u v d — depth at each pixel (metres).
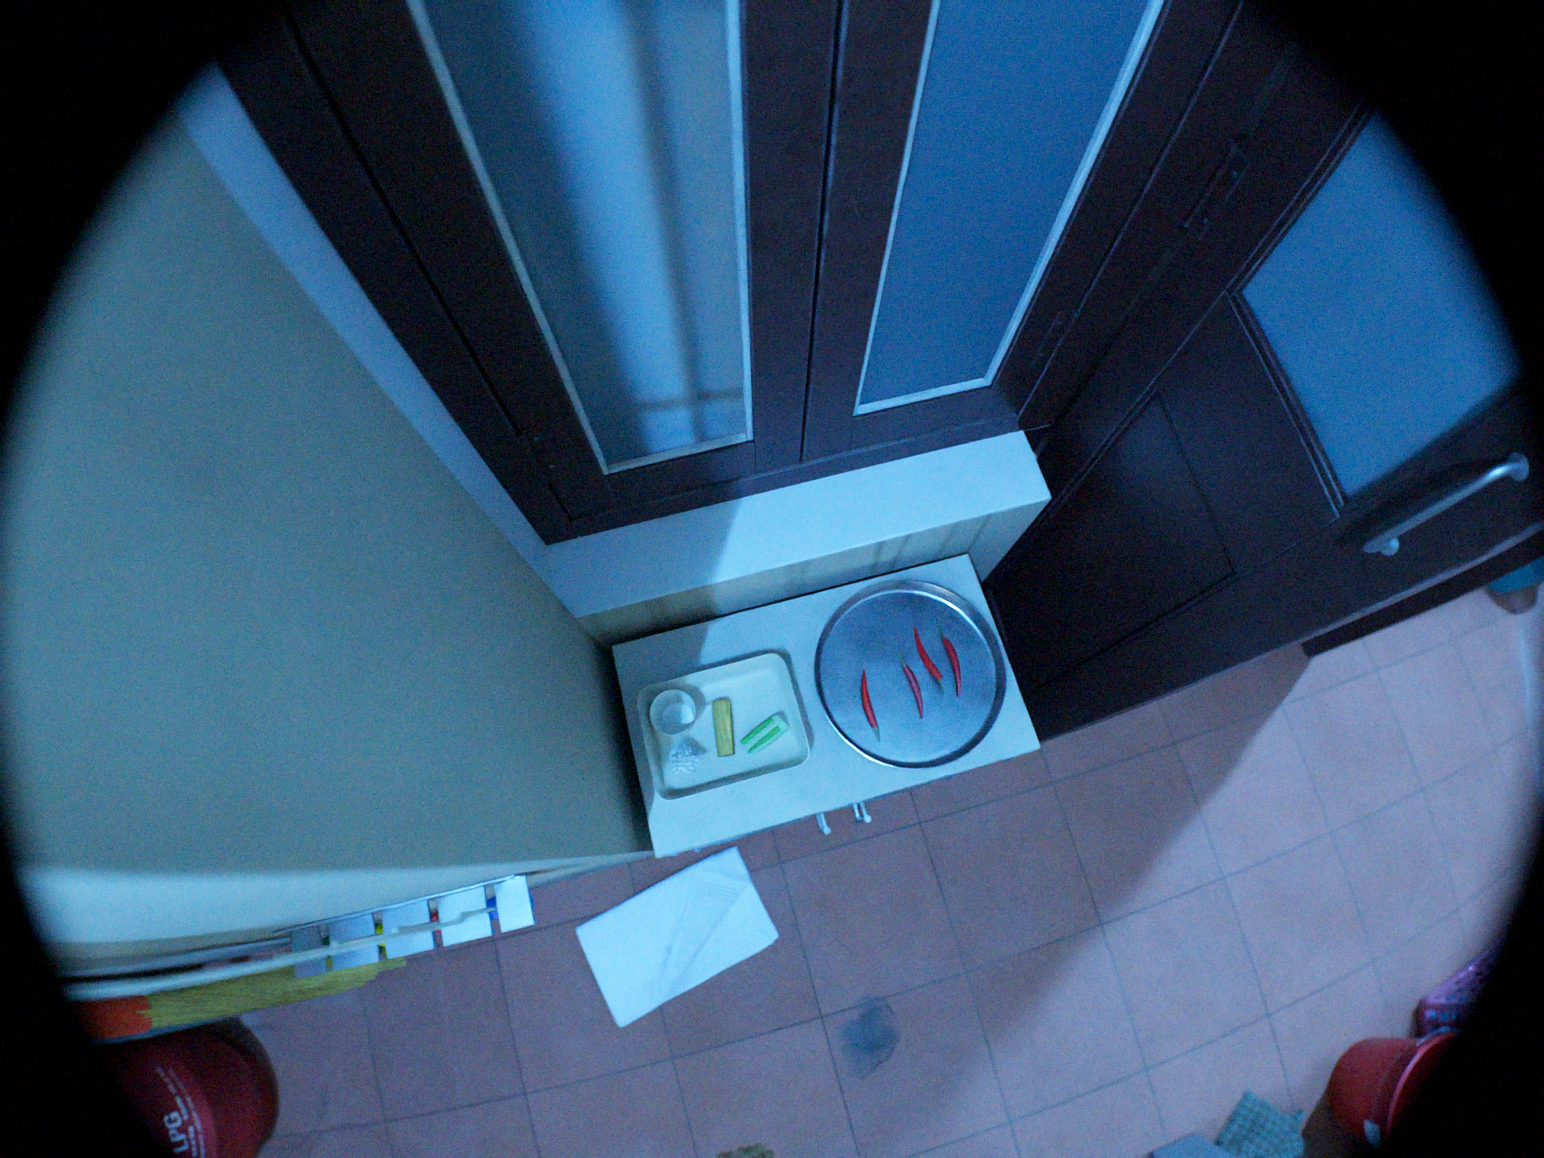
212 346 0.243
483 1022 1.301
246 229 0.279
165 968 1.196
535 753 0.555
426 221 0.429
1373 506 0.489
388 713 0.329
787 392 0.727
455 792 0.383
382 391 0.413
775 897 1.377
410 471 0.433
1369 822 1.415
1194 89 0.468
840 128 0.449
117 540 0.178
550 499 0.790
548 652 0.682
